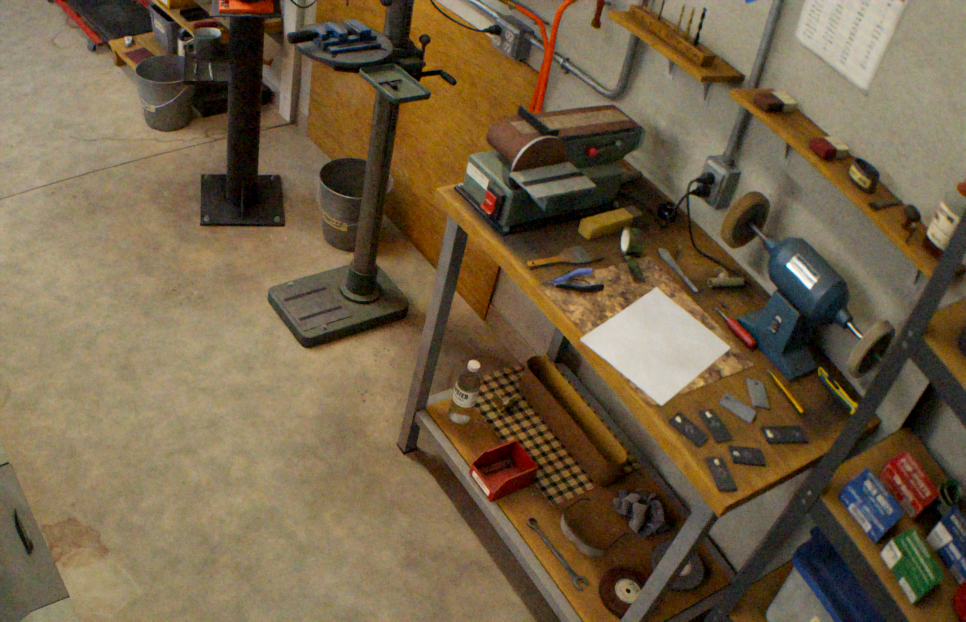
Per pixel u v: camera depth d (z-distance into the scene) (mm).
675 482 2509
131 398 2853
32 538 2196
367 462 2748
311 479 2709
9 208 3355
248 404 2851
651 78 1938
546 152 1809
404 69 2276
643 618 1994
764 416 1701
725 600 1845
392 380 2923
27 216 3328
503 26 2248
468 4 2410
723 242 1986
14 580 2135
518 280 1897
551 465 2521
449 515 2658
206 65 2862
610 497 2474
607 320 1813
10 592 2118
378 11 2804
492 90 2501
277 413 2836
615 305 1840
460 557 2585
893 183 1423
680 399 1709
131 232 3278
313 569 2551
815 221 1686
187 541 2587
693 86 1827
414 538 2613
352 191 3248
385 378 2927
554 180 1811
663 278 1903
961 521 1415
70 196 3395
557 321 1834
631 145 1939
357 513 2651
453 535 2622
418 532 2624
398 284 3167
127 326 3018
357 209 3061
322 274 3108
